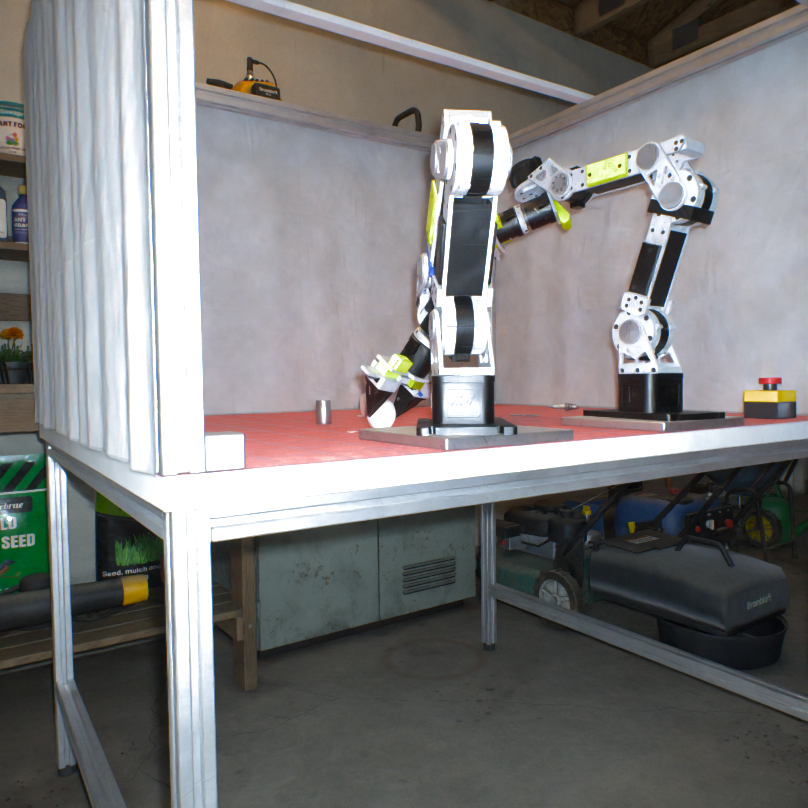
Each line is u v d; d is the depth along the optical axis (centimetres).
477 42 313.3
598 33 361.1
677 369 118.2
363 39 147.6
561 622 194.8
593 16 340.1
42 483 202.2
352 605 232.3
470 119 89.5
